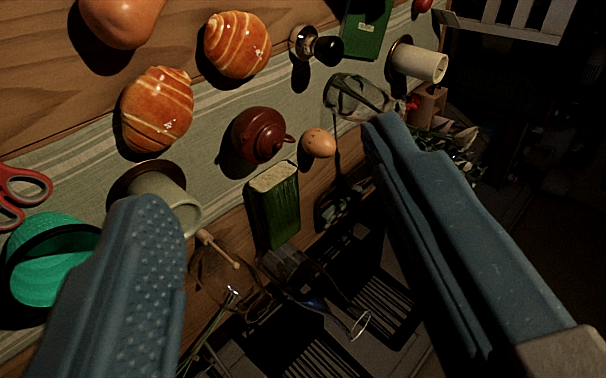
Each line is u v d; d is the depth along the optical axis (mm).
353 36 703
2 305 439
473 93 2820
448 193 72
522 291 54
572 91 2476
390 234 98
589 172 2975
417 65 820
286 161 716
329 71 712
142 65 439
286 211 727
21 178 394
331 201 927
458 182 73
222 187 631
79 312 75
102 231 95
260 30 492
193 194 589
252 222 742
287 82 637
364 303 2524
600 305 2460
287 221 746
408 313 2382
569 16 1262
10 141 373
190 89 462
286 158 731
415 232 68
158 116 428
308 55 618
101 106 424
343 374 2178
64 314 76
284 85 635
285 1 558
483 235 63
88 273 83
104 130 438
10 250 376
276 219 713
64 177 427
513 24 1378
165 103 429
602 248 2813
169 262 107
